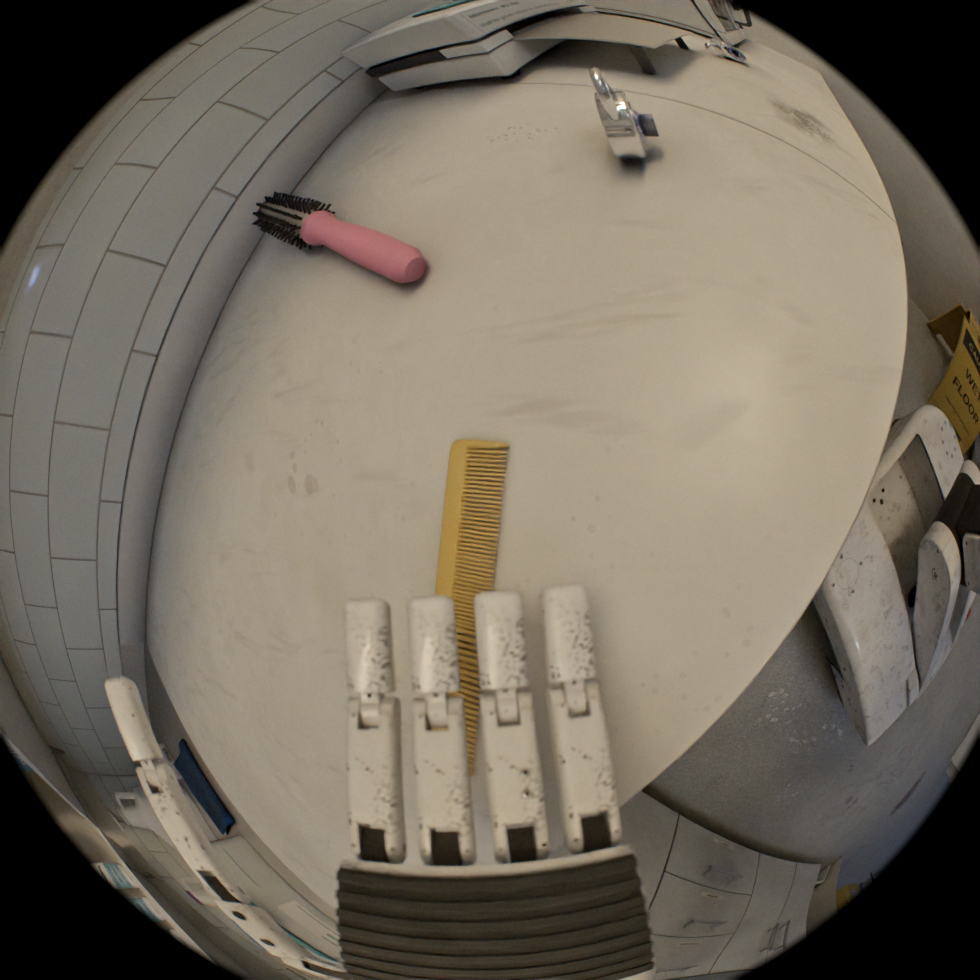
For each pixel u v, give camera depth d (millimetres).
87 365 256
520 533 192
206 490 344
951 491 252
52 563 281
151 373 344
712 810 806
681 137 156
